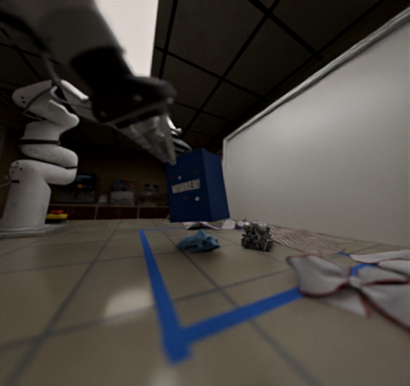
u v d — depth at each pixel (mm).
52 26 130
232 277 226
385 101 511
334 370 100
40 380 90
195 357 106
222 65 1425
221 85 1663
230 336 124
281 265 278
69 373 94
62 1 122
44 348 110
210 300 170
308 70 1441
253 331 130
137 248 358
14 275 215
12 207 460
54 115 519
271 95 1792
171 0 980
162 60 1396
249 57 1342
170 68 1472
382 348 117
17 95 447
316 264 213
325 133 667
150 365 100
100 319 138
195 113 2187
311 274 195
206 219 301
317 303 170
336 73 654
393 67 503
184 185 347
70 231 537
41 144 514
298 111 796
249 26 1110
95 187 3014
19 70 1541
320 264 211
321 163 669
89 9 134
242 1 975
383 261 268
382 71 526
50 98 449
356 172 559
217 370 98
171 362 102
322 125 682
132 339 119
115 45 154
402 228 450
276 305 164
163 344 115
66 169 599
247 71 1482
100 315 143
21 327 127
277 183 865
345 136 601
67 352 107
